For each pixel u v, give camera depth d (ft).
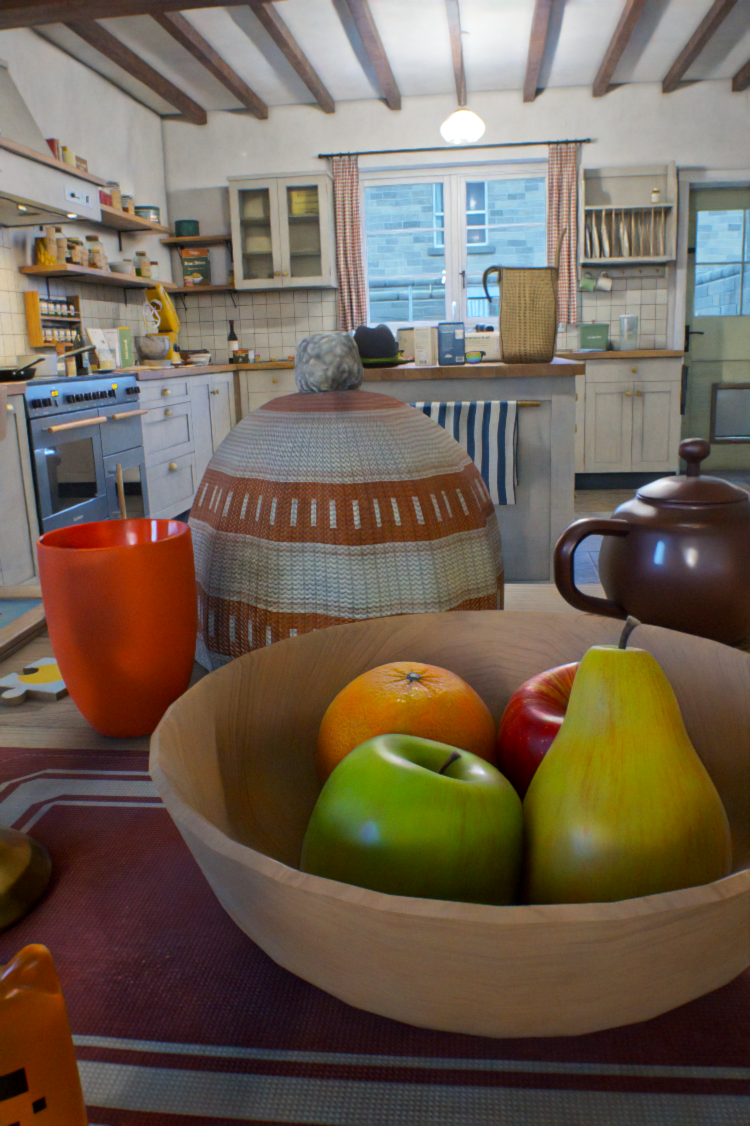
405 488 1.756
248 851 0.775
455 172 20.571
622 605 2.019
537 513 10.137
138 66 16.313
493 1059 0.897
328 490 1.762
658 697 0.913
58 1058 0.546
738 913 0.722
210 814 1.051
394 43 16.231
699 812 0.874
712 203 20.324
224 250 21.106
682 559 1.887
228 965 1.057
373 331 10.140
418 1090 0.863
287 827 1.187
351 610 1.712
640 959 0.716
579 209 19.489
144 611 1.614
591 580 12.241
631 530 1.970
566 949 0.695
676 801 0.869
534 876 0.908
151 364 16.133
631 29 15.057
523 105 19.555
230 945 1.093
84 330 16.615
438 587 1.732
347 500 1.735
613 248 20.016
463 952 0.707
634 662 0.921
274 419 1.949
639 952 0.709
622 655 0.925
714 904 0.693
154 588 1.617
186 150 20.649
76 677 1.651
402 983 0.751
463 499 1.827
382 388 9.983
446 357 10.217
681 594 1.897
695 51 16.259
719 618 1.909
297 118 20.189
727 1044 0.901
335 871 0.890
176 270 21.355
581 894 0.864
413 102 19.813
